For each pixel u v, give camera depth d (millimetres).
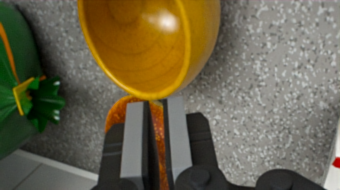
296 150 352
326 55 298
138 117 109
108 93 389
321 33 290
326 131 332
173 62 304
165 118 109
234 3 299
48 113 351
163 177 385
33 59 365
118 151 105
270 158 367
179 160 94
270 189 84
